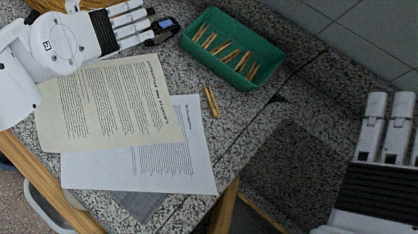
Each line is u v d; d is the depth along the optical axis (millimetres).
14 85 386
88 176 645
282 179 809
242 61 746
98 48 454
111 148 669
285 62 748
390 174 323
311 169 735
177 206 623
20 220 1456
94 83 735
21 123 694
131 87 727
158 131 685
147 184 639
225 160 661
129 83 731
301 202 806
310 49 693
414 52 598
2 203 1487
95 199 628
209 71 751
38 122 695
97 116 699
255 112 707
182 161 658
